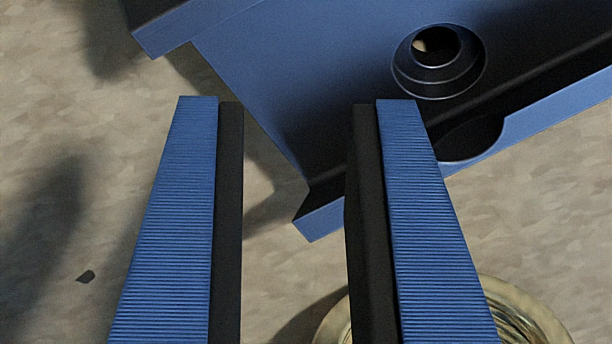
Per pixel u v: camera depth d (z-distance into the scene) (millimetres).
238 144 108
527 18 158
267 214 189
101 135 178
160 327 91
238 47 158
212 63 159
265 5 155
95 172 182
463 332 92
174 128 109
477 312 93
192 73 173
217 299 94
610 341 210
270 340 204
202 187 103
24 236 188
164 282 95
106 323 200
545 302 203
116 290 196
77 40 169
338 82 162
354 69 161
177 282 95
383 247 99
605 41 160
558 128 183
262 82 161
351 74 161
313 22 156
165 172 105
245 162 183
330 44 159
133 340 90
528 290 201
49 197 184
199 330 91
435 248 98
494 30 159
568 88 151
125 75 172
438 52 167
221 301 94
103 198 185
